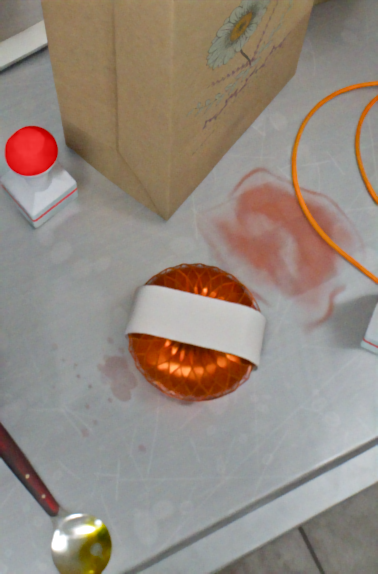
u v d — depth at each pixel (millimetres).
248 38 670
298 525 1233
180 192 766
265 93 810
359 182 804
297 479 679
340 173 809
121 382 716
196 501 671
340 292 752
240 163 815
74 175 810
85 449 691
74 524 661
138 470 683
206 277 719
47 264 767
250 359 687
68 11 644
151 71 617
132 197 798
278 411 704
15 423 701
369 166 812
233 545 1220
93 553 653
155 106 649
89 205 794
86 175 810
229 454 688
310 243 774
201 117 692
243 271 762
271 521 1234
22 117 841
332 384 714
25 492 676
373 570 1398
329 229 781
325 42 882
